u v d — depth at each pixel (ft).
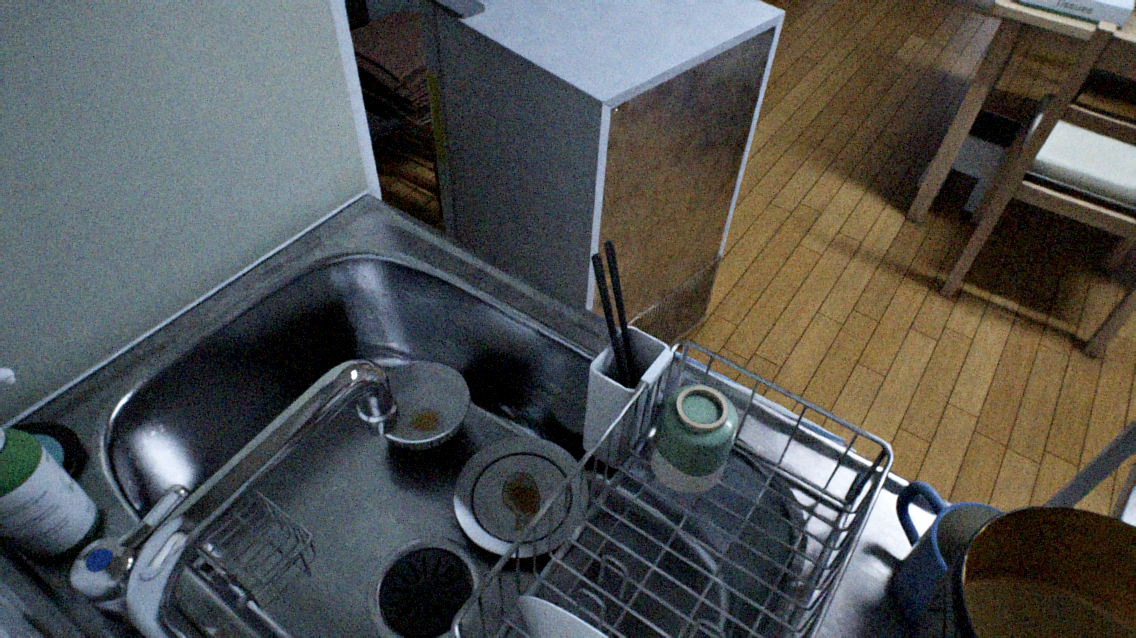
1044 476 5.475
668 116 4.012
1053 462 5.566
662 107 3.916
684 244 5.118
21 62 1.738
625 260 4.598
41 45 1.757
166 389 2.374
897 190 7.872
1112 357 6.358
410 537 2.590
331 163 2.727
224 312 2.491
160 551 1.272
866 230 7.369
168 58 2.031
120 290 2.231
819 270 6.913
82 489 2.017
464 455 2.832
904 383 6.018
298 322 2.757
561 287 4.656
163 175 2.178
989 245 7.319
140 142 2.072
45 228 1.959
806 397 5.858
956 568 1.178
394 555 2.540
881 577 1.975
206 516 1.309
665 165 4.293
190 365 2.422
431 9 4.131
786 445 2.102
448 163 4.907
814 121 8.741
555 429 2.841
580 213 4.096
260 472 1.373
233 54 2.191
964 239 7.361
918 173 8.117
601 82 3.622
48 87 1.811
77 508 1.848
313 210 2.759
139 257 2.234
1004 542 1.335
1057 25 5.693
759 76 4.531
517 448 2.808
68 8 1.769
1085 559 1.331
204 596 1.838
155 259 2.284
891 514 2.108
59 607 1.733
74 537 1.860
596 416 2.133
